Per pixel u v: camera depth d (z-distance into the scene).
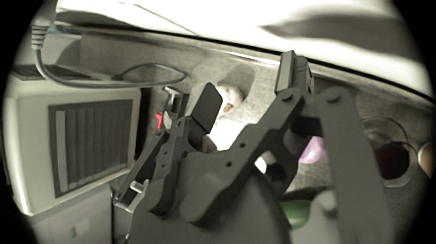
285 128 0.074
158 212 0.077
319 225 0.051
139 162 0.125
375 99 0.273
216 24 0.209
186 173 0.090
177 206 0.080
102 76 0.408
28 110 0.222
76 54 1.628
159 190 0.080
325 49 0.190
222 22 0.195
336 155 0.053
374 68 0.197
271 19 0.148
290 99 0.079
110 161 0.389
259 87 0.342
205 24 0.221
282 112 0.077
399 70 0.165
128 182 0.117
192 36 0.333
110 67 0.477
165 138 0.132
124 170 0.444
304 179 0.340
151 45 0.415
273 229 0.052
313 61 0.277
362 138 0.051
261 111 0.348
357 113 0.057
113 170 0.401
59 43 1.450
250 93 0.350
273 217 0.056
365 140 0.050
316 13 0.076
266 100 0.341
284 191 0.084
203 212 0.059
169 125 0.407
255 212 0.058
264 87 0.338
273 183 0.086
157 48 0.410
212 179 0.067
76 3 0.215
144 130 0.469
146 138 0.471
